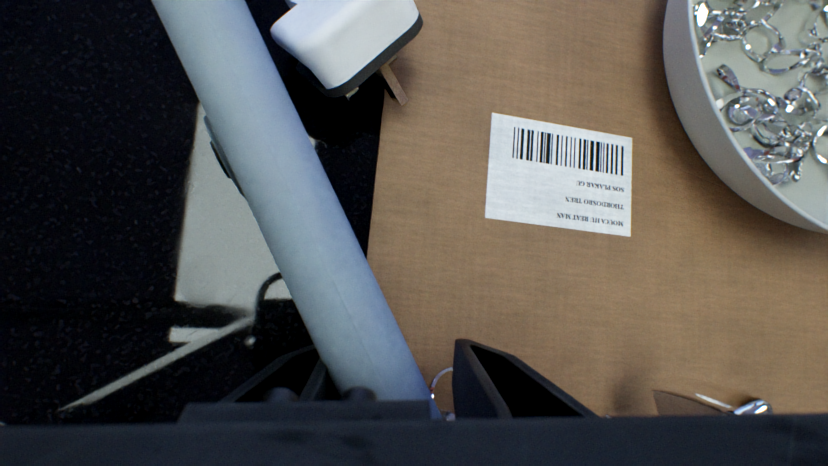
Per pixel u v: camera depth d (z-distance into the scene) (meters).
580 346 0.193
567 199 0.201
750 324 0.213
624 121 0.213
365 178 0.186
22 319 0.154
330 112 0.187
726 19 0.229
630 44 0.219
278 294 0.173
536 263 0.193
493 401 0.067
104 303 0.160
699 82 0.178
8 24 0.165
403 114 0.189
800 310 0.220
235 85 0.080
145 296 0.163
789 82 0.233
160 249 0.166
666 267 0.207
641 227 0.207
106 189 0.165
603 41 0.216
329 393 0.086
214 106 0.081
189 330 0.164
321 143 0.184
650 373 0.198
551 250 0.196
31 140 0.161
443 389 0.177
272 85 0.084
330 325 0.080
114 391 0.157
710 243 0.214
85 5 0.171
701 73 0.176
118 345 0.159
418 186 0.186
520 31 0.207
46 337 0.154
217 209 0.172
